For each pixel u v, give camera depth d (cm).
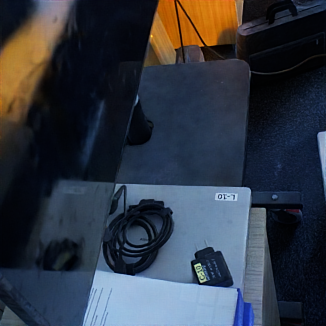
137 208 96.0
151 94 129.7
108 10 74.0
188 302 71.1
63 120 59.0
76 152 63.1
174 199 99.0
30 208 51.4
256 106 218.1
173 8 225.3
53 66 55.9
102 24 71.5
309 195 186.0
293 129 205.8
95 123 69.7
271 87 222.5
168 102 126.4
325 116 205.7
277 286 168.6
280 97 217.8
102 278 76.8
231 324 67.4
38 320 54.0
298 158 196.8
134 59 88.4
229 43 236.1
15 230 48.5
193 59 193.7
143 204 96.2
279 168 196.3
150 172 114.5
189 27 232.4
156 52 206.9
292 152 199.2
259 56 209.3
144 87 131.9
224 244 90.5
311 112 208.7
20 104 48.8
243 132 114.7
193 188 99.5
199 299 70.8
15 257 48.6
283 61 213.7
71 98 61.2
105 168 74.4
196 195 98.3
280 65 215.1
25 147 50.0
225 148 113.3
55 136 56.9
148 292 73.5
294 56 212.7
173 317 70.3
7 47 46.2
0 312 116.9
